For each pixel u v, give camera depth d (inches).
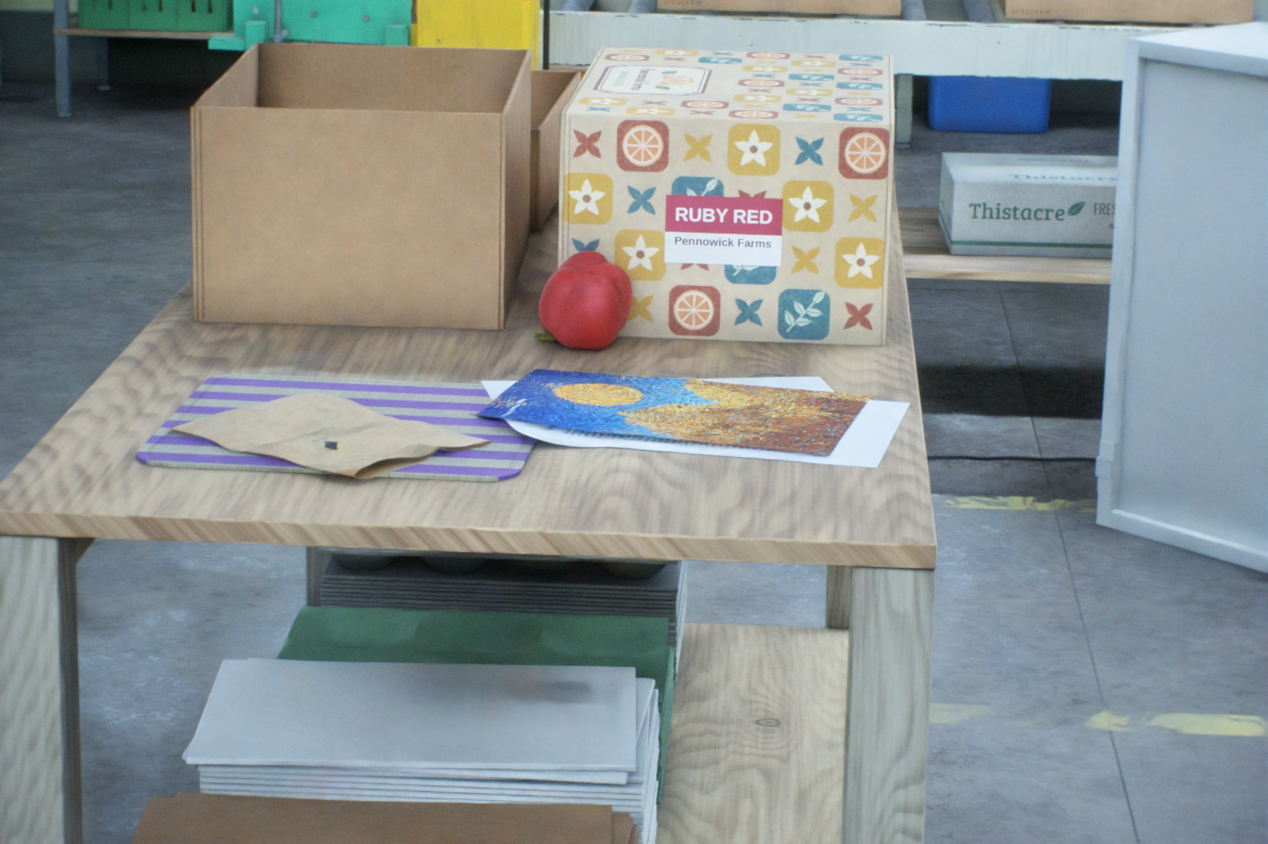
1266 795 150.68
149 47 353.95
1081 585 182.16
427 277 113.40
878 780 90.99
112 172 302.98
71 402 217.98
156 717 157.89
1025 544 189.84
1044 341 241.95
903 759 90.78
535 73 146.27
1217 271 185.33
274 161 112.46
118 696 160.75
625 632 134.84
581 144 111.55
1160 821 147.17
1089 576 183.87
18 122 329.63
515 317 115.85
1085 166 222.77
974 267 213.32
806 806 128.97
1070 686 165.18
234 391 103.79
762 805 128.98
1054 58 206.74
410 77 128.07
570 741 113.63
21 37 354.52
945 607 177.66
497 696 118.09
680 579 139.67
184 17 331.58
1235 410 185.95
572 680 119.99
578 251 112.53
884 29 206.92
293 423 98.91
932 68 207.38
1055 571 184.68
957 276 212.39
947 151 324.19
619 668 121.44
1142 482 192.08
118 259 264.22
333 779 111.90
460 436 98.44
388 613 135.63
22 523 90.54
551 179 135.34
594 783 111.67
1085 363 235.24
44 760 92.36
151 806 107.45
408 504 91.94
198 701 160.26
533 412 101.63
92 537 90.54
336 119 112.02
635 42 208.10
